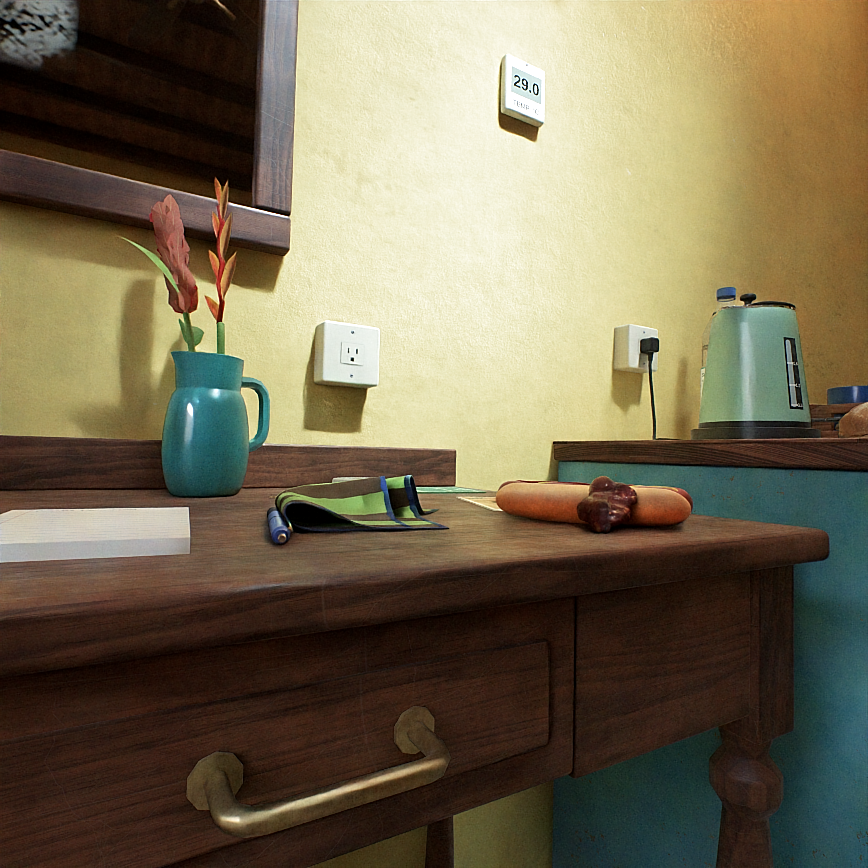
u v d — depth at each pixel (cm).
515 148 98.9
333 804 20.7
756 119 137.0
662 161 118.8
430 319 89.4
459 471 91.5
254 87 74.7
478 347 93.9
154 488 67.2
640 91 115.8
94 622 18.8
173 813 21.5
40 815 19.4
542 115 99.8
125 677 21.1
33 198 61.2
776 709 42.4
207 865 22.4
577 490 42.3
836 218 155.7
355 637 25.7
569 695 32.2
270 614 21.7
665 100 119.8
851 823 59.9
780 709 42.6
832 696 62.0
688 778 76.7
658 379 116.7
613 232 110.9
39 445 61.5
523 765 30.4
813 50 151.4
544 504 43.0
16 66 61.7
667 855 79.0
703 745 75.0
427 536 34.3
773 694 42.2
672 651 37.4
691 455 76.9
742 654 41.3
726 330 87.4
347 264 82.5
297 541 31.2
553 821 98.9
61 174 62.4
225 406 58.3
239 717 22.7
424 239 89.1
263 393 67.3
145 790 21.0
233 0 73.5
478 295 94.2
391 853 83.9
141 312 68.8
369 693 25.6
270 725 23.4
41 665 18.1
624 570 31.6
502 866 94.0
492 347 95.4
